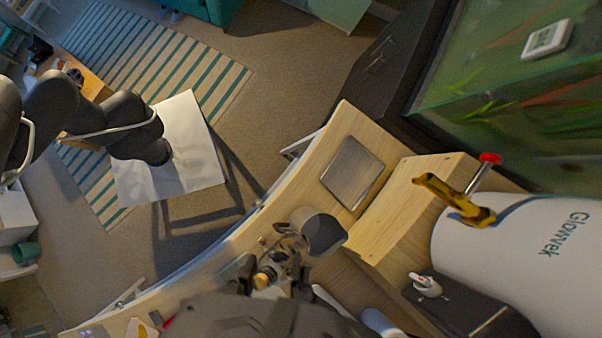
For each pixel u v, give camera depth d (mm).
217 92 1191
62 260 1555
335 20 665
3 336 1580
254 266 122
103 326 470
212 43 1287
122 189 802
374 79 320
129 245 1259
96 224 1470
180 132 722
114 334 439
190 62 1362
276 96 943
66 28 2506
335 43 714
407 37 200
